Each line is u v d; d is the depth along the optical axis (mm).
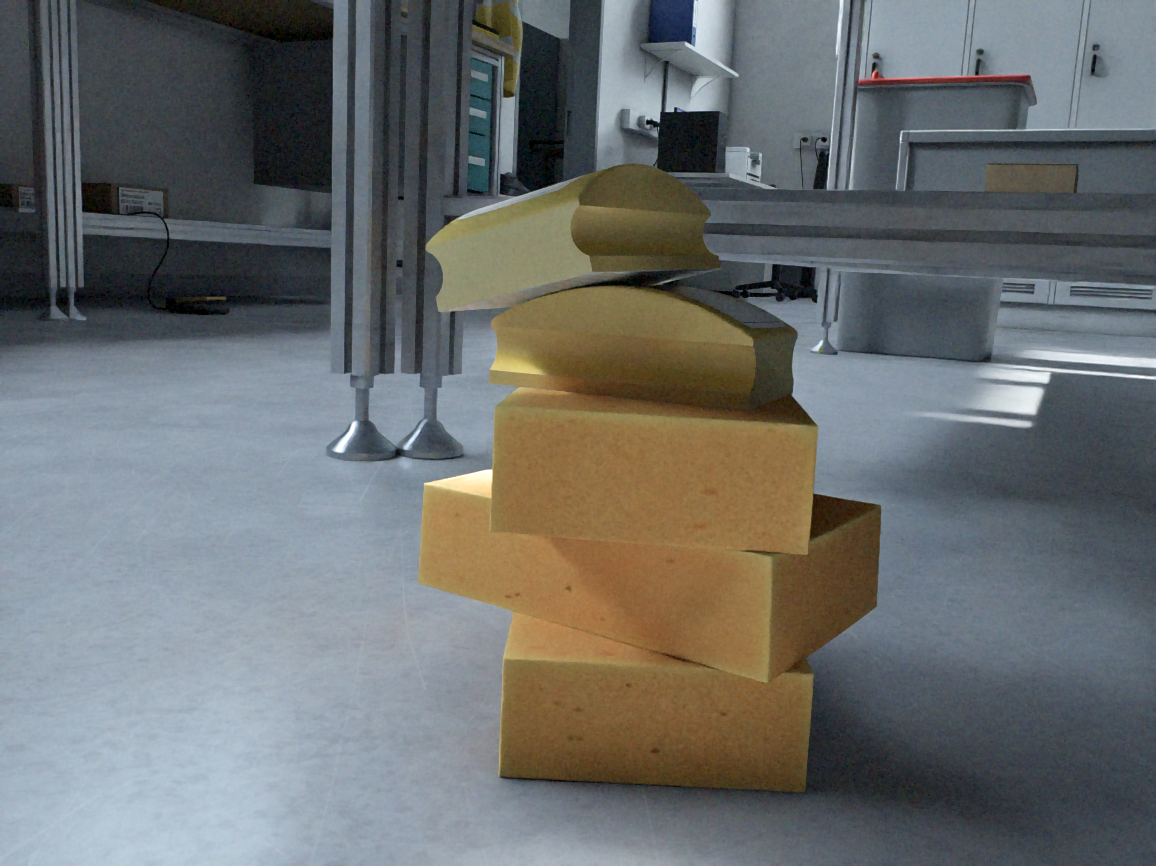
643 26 6536
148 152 3254
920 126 2257
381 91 838
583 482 336
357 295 858
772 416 342
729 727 347
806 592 353
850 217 724
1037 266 677
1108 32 3831
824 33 7802
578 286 376
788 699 346
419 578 418
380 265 862
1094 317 3996
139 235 2600
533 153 8537
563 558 375
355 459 872
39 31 2087
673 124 6286
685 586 347
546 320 381
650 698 346
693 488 333
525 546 384
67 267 2201
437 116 854
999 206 684
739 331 352
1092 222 660
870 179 2319
